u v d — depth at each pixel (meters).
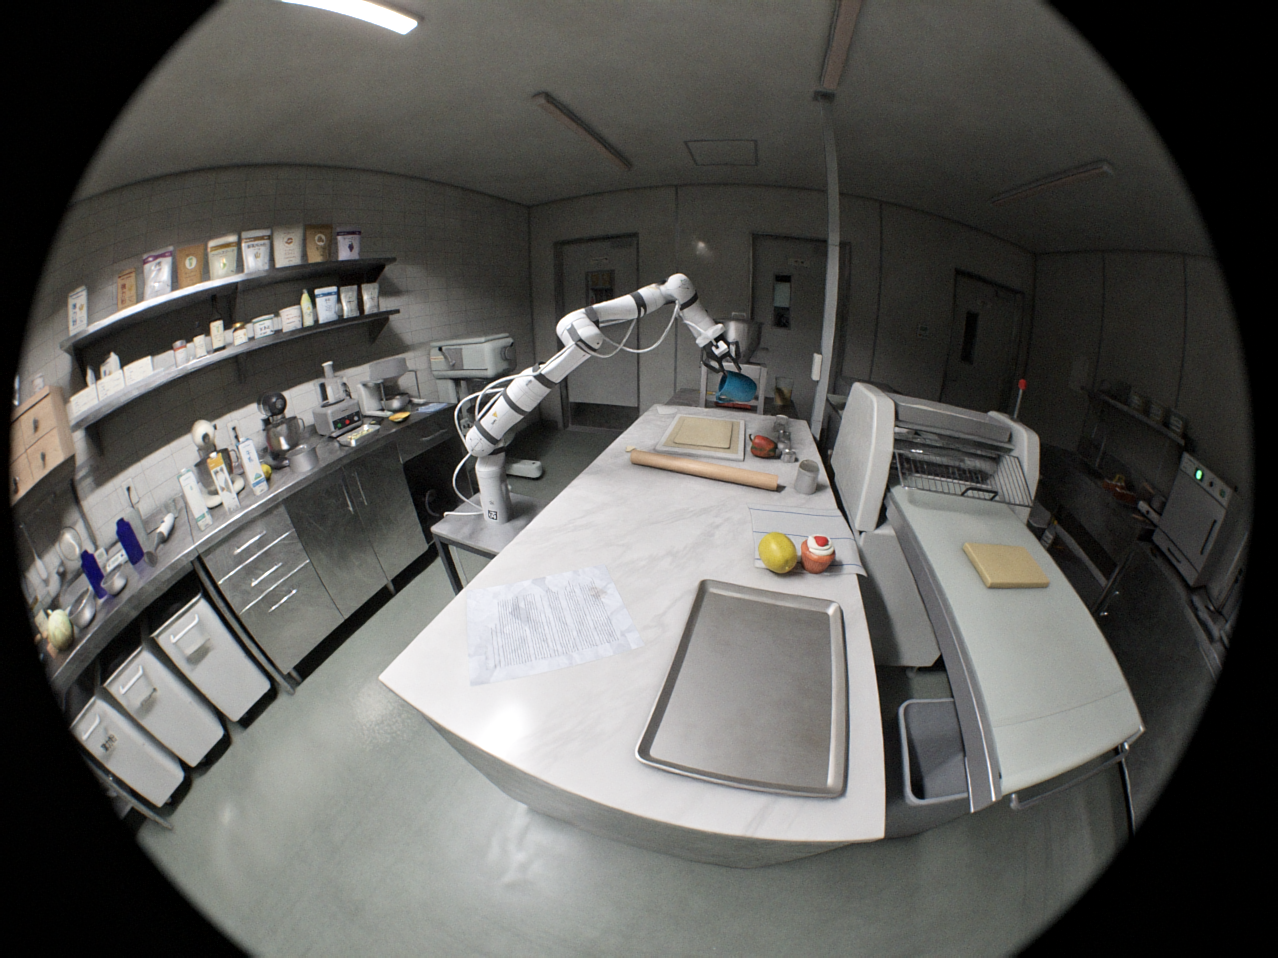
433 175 1.758
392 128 0.996
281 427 1.077
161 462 0.623
